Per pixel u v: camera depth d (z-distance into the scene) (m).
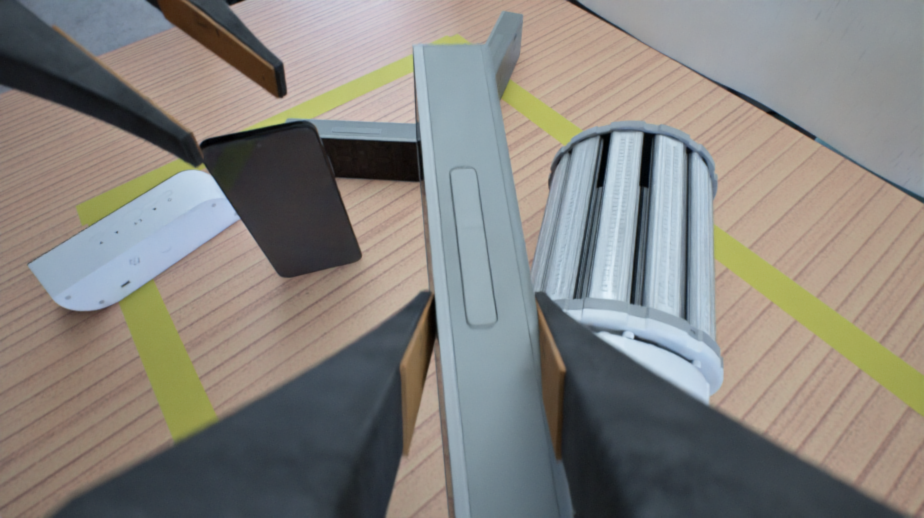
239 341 0.407
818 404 0.363
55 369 0.396
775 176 0.498
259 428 0.068
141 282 0.438
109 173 0.527
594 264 0.292
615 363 0.091
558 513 0.107
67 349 0.406
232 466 0.059
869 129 0.481
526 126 0.552
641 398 0.077
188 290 0.437
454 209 0.137
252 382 0.385
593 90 0.586
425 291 0.149
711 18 0.551
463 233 0.134
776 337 0.395
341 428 0.068
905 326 0.397
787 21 0.494
